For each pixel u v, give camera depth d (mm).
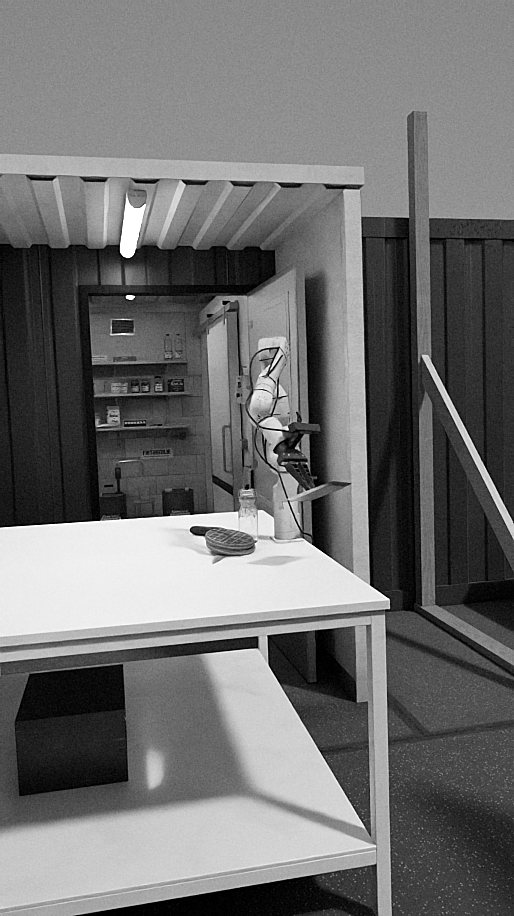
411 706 3298
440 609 4615
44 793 2238
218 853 1909
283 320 3649
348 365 3234
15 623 1769
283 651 4014
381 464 4669
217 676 3139
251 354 4355
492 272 4741
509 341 4824
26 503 4204
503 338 4810
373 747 1897
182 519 3256
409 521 4757
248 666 3244
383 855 1923
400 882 2110
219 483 6009
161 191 3176
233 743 2520
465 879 2113
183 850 1928
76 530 3068
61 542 2808
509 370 4840
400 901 2031
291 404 3603
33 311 4153
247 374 5116
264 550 2521
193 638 1775
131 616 1793
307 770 2319
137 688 3039
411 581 4786
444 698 3372
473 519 4862
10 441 4172
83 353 4209
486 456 4832
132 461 6906
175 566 2324
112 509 6756
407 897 2046
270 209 3459
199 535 2850
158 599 1940
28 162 2879
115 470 6841
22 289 4114
